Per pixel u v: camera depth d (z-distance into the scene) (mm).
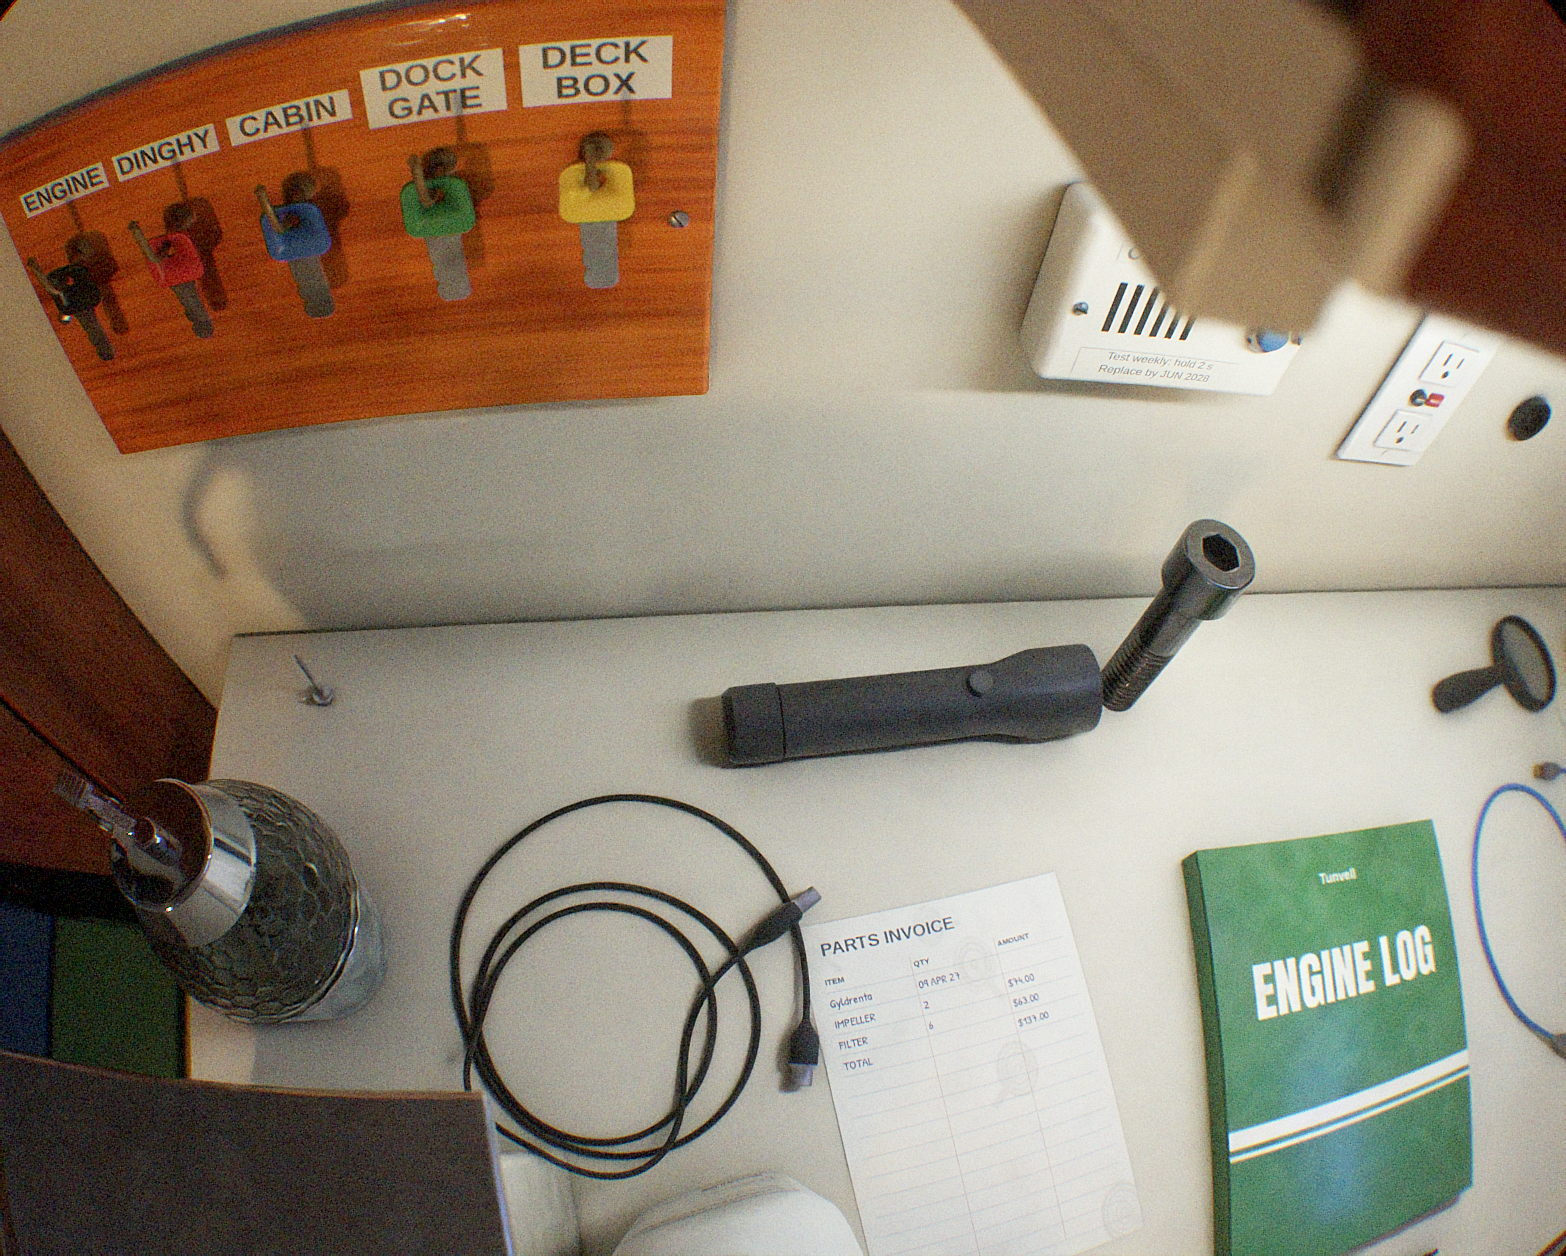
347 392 314
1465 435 408
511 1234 182
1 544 299
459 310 291
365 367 305
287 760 435
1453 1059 366
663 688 477
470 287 268
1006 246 306
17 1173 152
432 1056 369
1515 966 412
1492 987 405
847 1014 398
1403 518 482
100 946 703
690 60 220
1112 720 487
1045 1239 342
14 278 229
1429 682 521
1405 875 427
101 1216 155
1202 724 490
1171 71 52
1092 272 282
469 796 437
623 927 412
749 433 386
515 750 452
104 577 404
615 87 225
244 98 196
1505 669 517
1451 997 387
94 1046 645
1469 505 473
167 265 225
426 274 274
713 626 498
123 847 242
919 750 470
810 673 488
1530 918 429
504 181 248
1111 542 482
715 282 313
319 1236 171
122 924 724
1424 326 328
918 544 469
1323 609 543
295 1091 192
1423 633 542
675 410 369
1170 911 432
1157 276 68
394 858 416
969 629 510
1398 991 390
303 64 193
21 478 313
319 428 346
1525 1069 372
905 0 217
